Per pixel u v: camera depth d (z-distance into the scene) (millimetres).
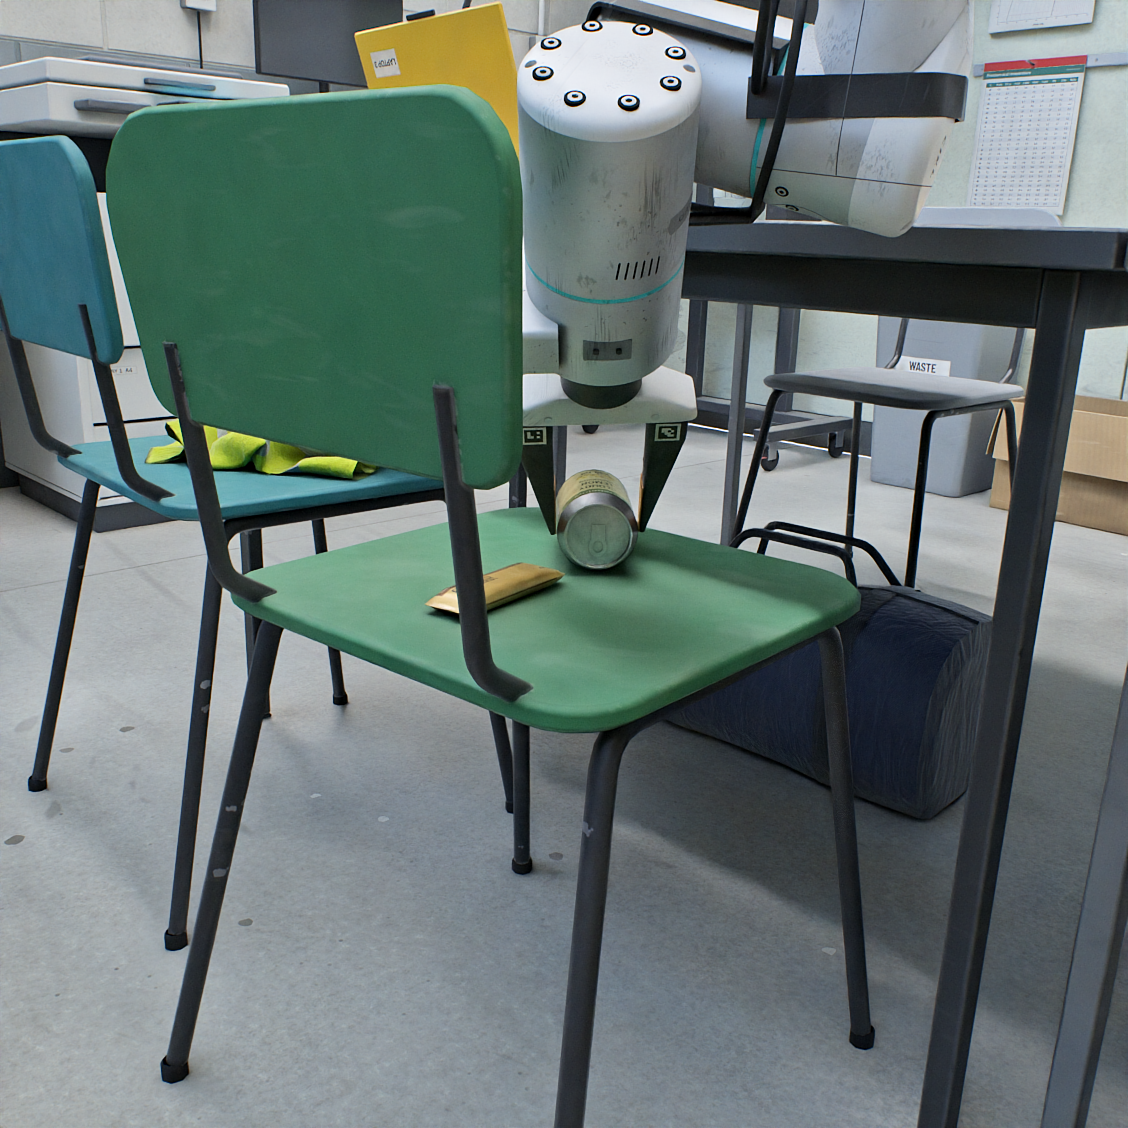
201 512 788
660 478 855
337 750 1597
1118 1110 979
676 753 1621
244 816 1414
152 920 1200
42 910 1211
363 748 1606
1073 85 3130
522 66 593
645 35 601
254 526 1150
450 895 1261
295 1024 1052
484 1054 1022
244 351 693
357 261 597
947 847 1394
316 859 1324
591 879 694
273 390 687
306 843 1357
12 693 1751
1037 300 742
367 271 595
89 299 1019
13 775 1498
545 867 1322
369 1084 982
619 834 1399
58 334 1113
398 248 573
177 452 1319
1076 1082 817
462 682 704
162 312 740
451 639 765
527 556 963
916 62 602
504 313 543
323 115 576
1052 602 2353
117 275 2482
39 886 1254
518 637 773
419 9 3566
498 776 1537
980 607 2306
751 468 2269
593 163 581
